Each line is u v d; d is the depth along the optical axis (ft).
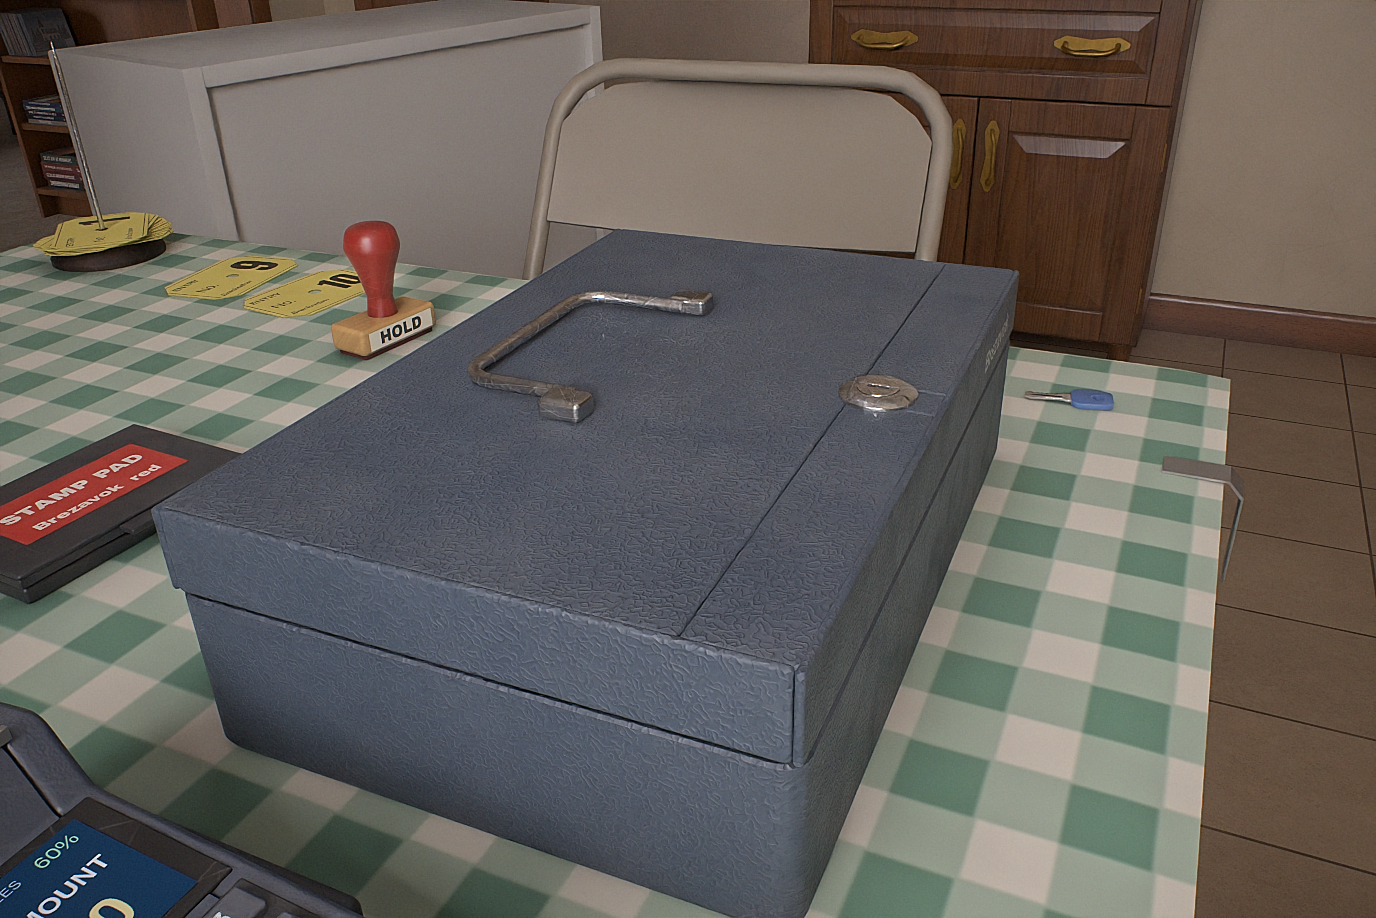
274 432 1.860
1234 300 8.044
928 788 1.107
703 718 0.874
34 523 1.518
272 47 4.932
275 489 1.079
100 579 1.478
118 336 2.274
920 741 1.167
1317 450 6.594
